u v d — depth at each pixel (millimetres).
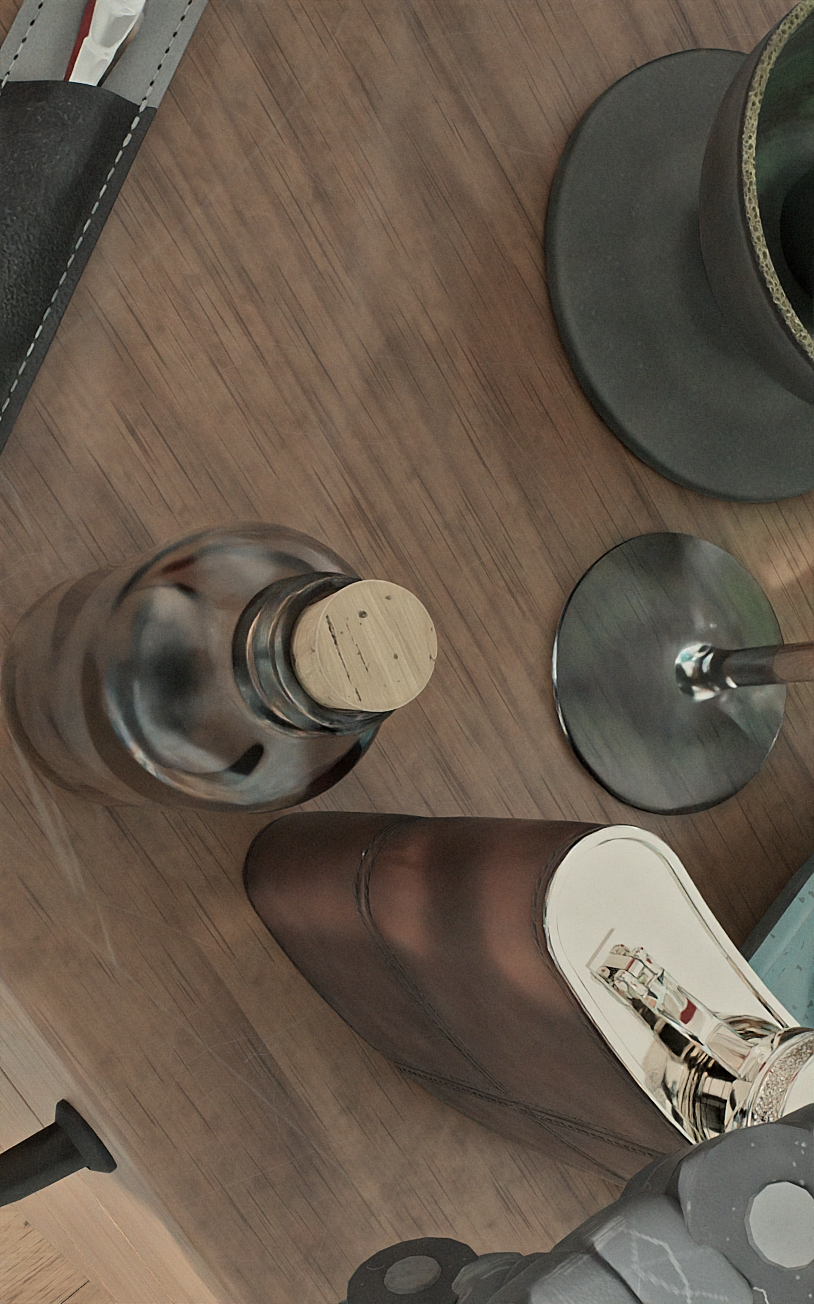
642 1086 199
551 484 311
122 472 270
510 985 208
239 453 280
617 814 319
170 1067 274
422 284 298
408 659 182
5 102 257
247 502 281
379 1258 169
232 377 280
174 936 274
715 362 323
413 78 297
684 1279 124
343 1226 290
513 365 307
